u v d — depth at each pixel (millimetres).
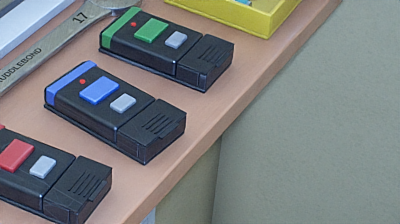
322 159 1092
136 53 596
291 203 1156
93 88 555
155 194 528
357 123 1037
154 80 595
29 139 521
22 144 514
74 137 549
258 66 614
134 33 604
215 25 645
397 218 1080
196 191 1151
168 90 588
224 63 599
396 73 975
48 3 637
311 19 662
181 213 1135
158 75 599
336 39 992
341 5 965
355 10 960
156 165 536
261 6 662
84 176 502
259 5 663
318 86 1038
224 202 1218
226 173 1187
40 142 521
